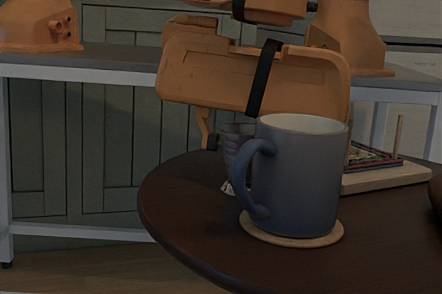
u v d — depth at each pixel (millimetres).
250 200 420
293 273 385
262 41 1891
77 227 1416
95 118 1497
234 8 483
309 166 415
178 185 554
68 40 1093
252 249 419
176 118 1584
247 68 513
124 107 1524
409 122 1546
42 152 1482
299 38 1614
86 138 1504
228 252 411
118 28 1452
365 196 560
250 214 458
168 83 531
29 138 1460
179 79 528
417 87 959
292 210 426
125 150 1558
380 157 626
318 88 498
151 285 1402
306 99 502
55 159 1491
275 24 524
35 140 1467
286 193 423
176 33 523
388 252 430
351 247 435
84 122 1490
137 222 1624
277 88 507
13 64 946
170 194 526
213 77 520
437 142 986
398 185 595
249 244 427
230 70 518
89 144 1511
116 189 1573
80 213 1556
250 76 511
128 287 1385
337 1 1054
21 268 1442
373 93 963
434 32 1491
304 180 418
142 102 1537
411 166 629
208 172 604
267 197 433
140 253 1576
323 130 476
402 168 618
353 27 1027
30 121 1449
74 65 946
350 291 365
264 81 500
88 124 1495
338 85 490
